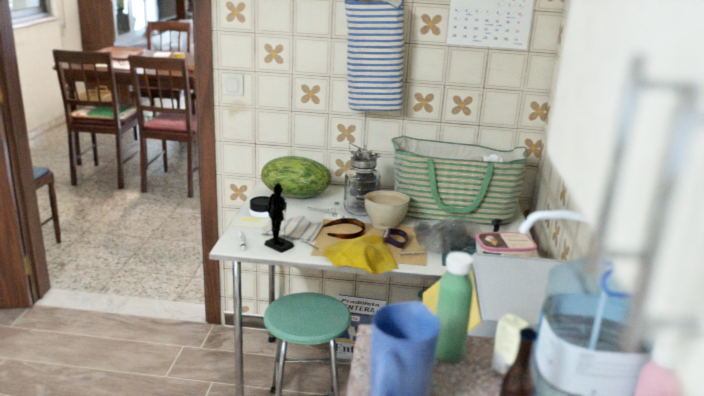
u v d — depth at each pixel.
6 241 2.876
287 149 2.643
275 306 2.337
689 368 0.394
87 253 3.570
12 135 2.784
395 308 1.205
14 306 3.004
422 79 2.480
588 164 0.654
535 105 2.474
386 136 2.580
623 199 0.541
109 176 4.676
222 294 2.940
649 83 0.423
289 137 2.623
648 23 0.515
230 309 2.966
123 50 5.192
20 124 2.836
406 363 1.111
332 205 2.470
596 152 0.630
